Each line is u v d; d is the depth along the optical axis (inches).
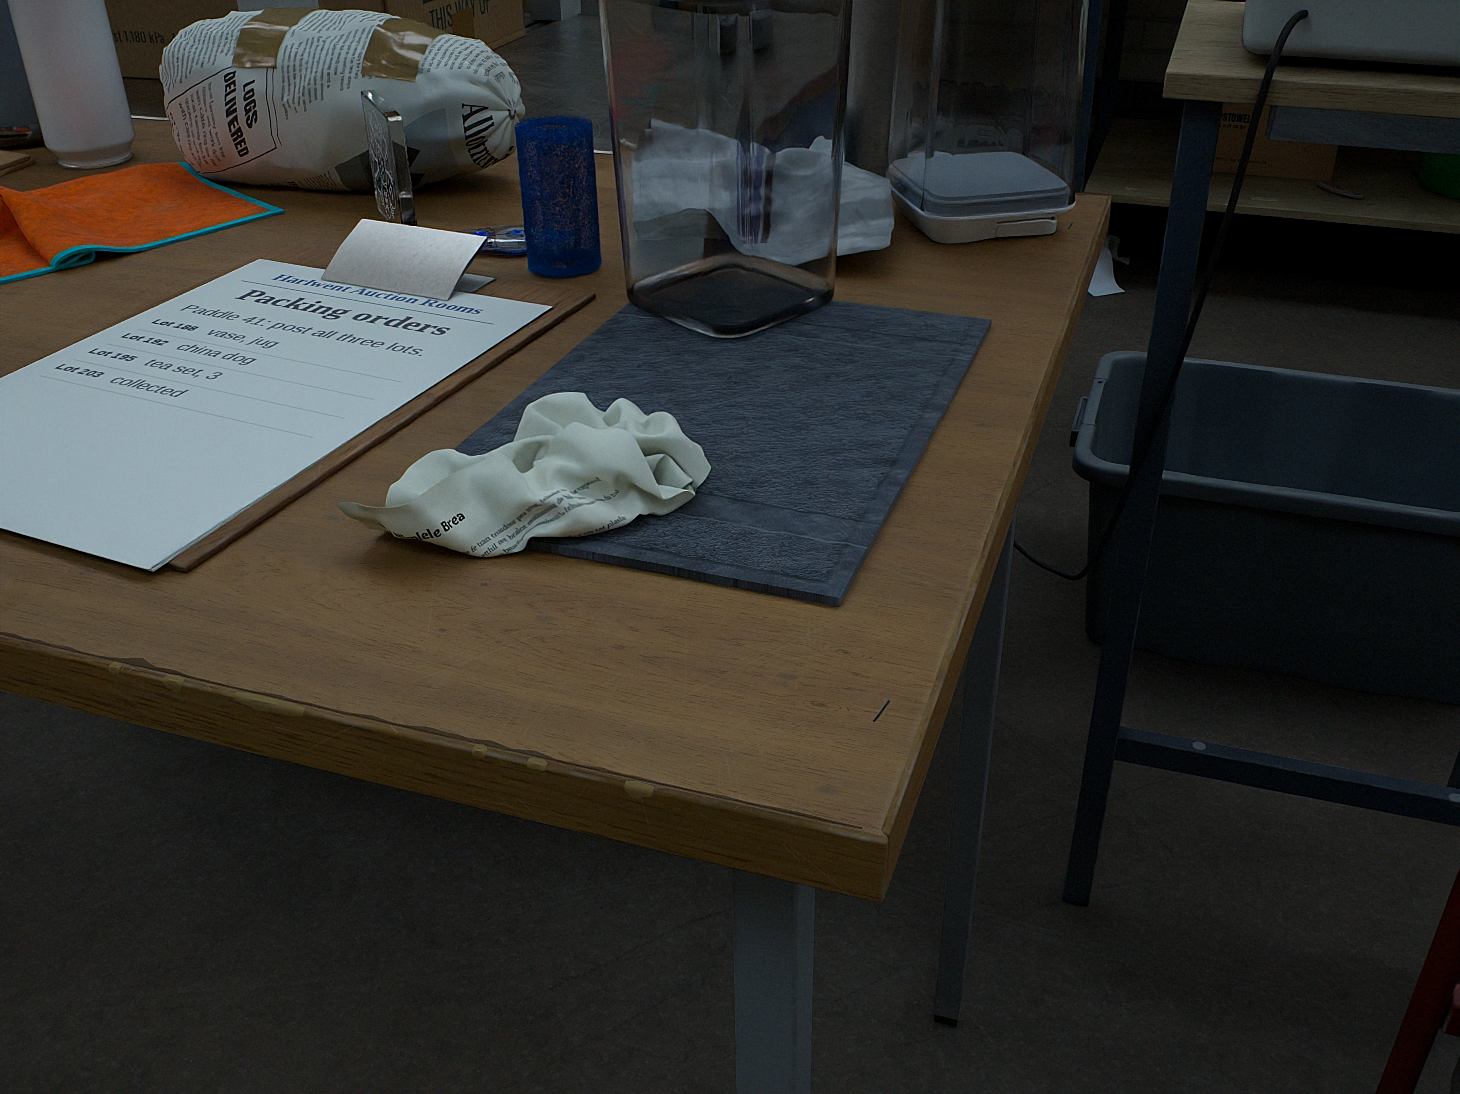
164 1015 52.30
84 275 32.32
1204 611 68.73
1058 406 97.64
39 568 20.95
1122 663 50.05
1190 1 48.57
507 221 35.27
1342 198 111.08
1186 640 70.11
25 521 21.81
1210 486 63.96
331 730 17.80
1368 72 38.62
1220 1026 51.23
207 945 55.34
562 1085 49.45
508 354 27.65
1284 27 37.58
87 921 56.50
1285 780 50.45
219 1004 52.75
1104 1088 48.99
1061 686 69.49
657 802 16.46
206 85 36.18
